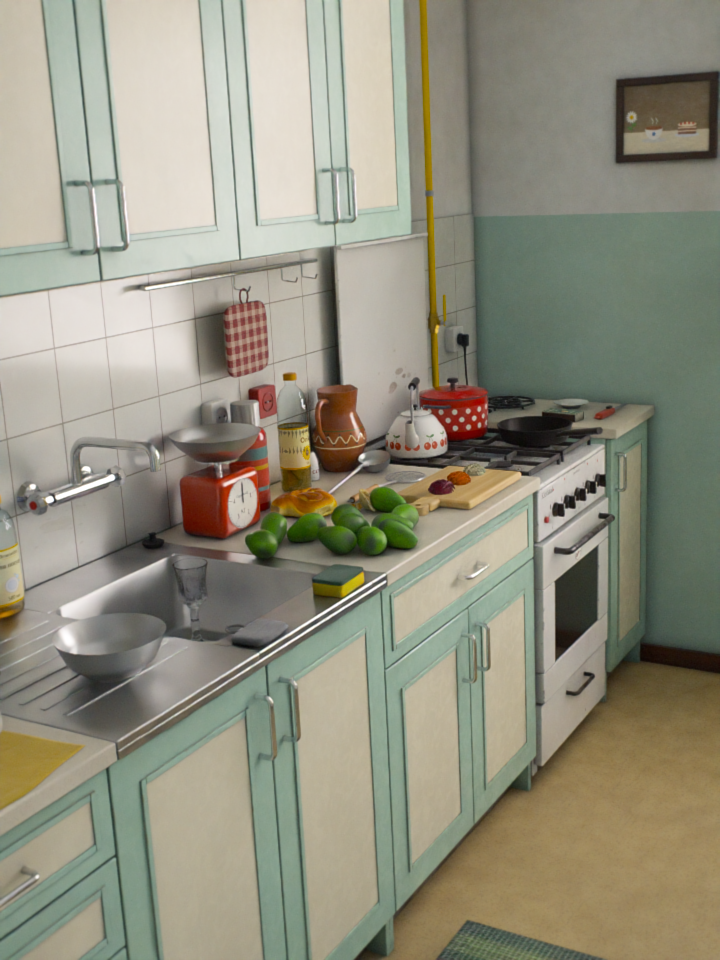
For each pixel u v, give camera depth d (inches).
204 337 110.73
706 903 107.79
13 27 72.48
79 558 98.97
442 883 112.72
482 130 153.89
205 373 111.31
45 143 75.47
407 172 115.78
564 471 126.55
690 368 147.97
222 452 102.52
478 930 105.21
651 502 154.52
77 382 97.07
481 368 161.84
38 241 75.65
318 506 108.96
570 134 148.44
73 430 97.13
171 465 108.18
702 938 103.04
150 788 72.01
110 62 79.64
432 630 103.34
